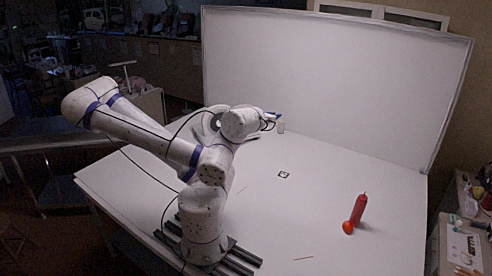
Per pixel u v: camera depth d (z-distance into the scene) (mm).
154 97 3112
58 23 7855
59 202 2117
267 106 2057
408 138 1544
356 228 1174
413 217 1219
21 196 2359
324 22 1558
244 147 1804
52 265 1727
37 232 1987
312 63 1715
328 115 1802
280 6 6917
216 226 915
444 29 1351
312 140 1912
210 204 872
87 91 891
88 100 850
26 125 2041
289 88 1888
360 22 1415
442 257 1101
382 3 1705
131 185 1406
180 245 1009
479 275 897
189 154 847
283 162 1657
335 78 1669
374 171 1580
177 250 1010
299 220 1225
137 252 1709
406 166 1618
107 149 3279
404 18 1655
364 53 1501
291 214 1261
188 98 4564
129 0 10001
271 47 1832
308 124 1919
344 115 1736
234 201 1335
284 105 1968
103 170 1510
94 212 1617
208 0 8044
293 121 1981
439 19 1345
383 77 1494
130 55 4999
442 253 1122
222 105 1769
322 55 1655
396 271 951
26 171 2742
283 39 1758
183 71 4366
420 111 1441
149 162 1609
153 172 1521
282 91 1930
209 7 1946
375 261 1003
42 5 7162
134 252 1706
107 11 10928
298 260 1024
